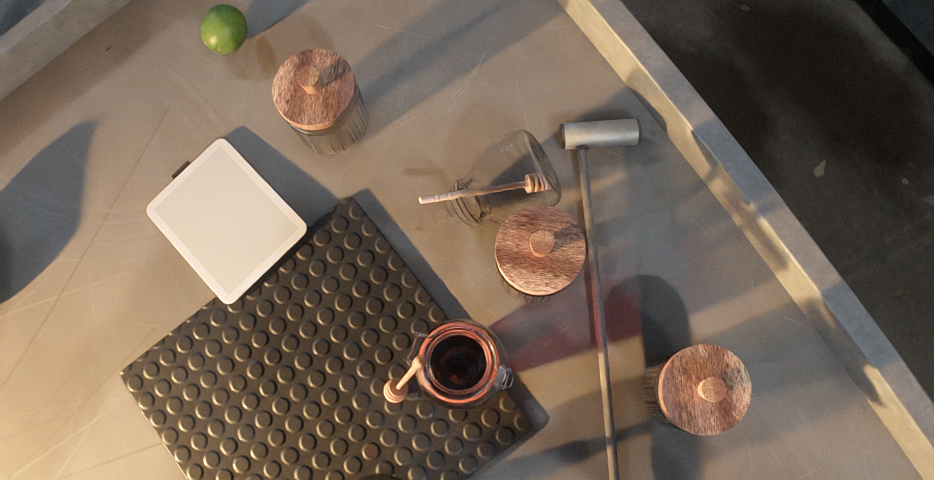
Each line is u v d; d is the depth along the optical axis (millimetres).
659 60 854
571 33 938
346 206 897
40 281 893
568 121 916
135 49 950
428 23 945
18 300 889
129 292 888
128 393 864
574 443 844
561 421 849
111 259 896
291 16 952
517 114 919
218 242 886
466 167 908
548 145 911
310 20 950
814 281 802
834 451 834
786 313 866
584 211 877
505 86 926
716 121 839
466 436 843
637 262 881
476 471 836
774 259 851
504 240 779
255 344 868
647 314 869
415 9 949
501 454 843
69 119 933
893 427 821
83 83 943
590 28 912
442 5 950
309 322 871
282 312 874
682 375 748
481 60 934
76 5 902
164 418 853
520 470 839
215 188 901
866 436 836
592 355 862
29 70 935
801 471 831
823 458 833
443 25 944
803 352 857
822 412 843
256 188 899
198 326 873
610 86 924
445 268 885
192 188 903
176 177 907
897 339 1554
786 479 829
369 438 845
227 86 935
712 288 873
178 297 885
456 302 877
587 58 931
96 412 860
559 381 857
